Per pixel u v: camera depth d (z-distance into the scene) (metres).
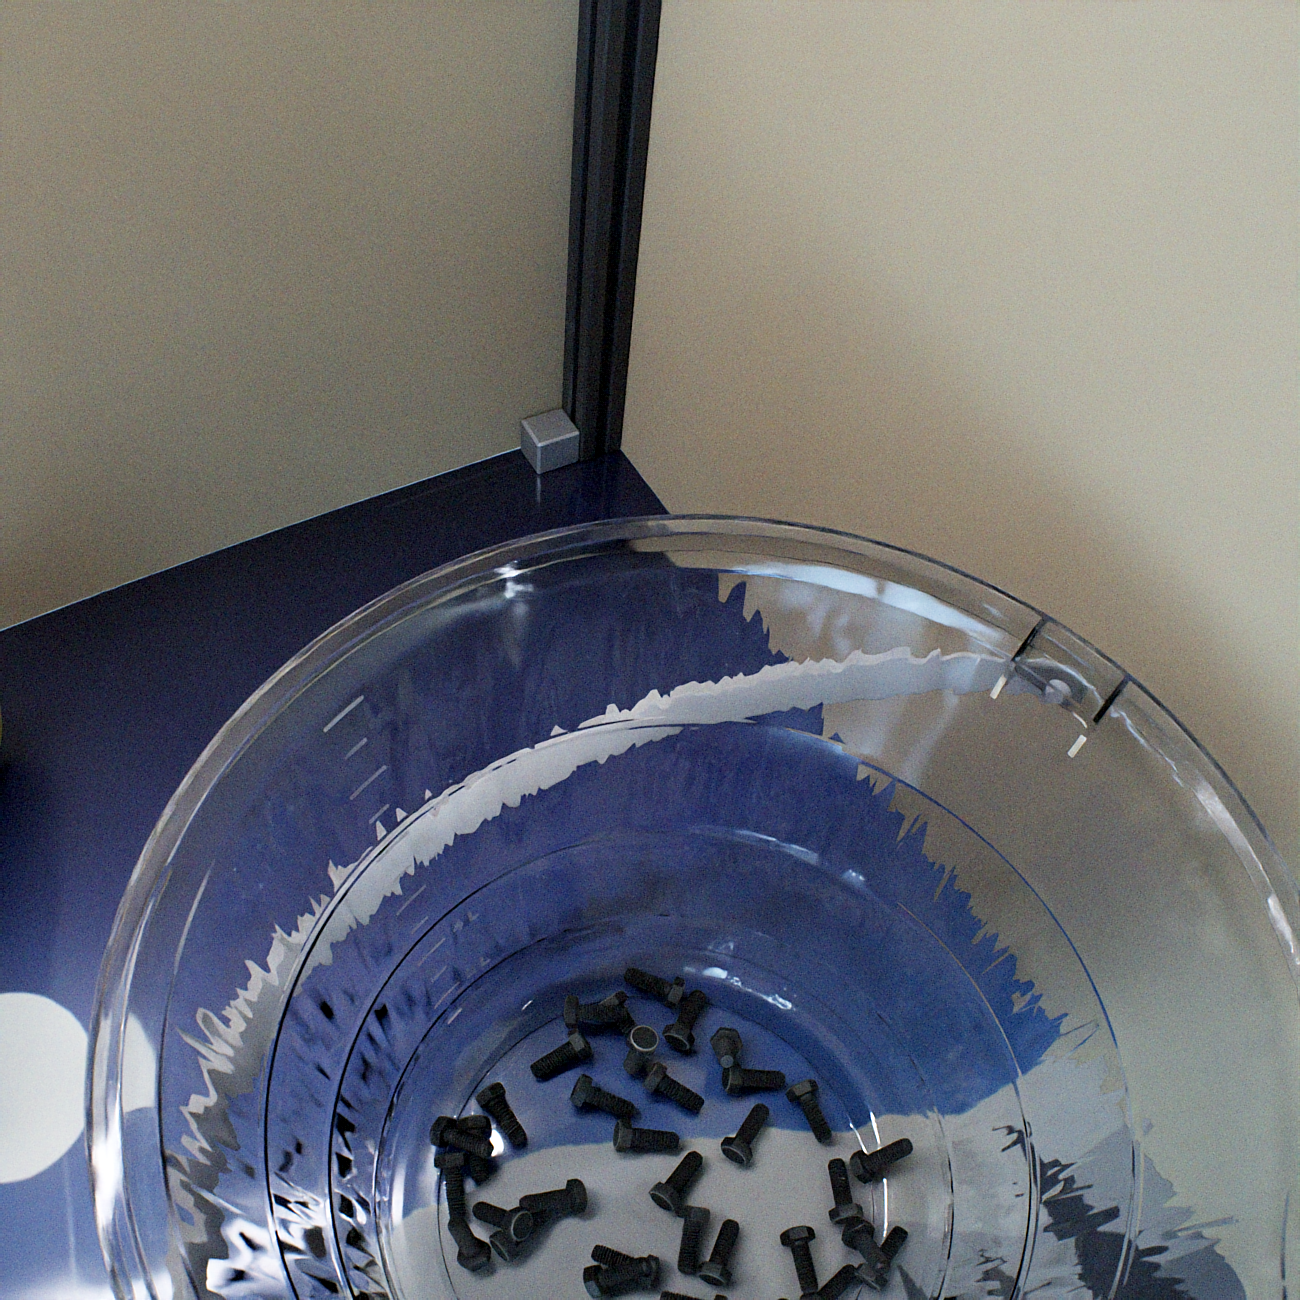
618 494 0.716
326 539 0.678
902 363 0.453
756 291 0.529
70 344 0.513
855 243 0.450
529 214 0.597
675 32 0.501
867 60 0.398
